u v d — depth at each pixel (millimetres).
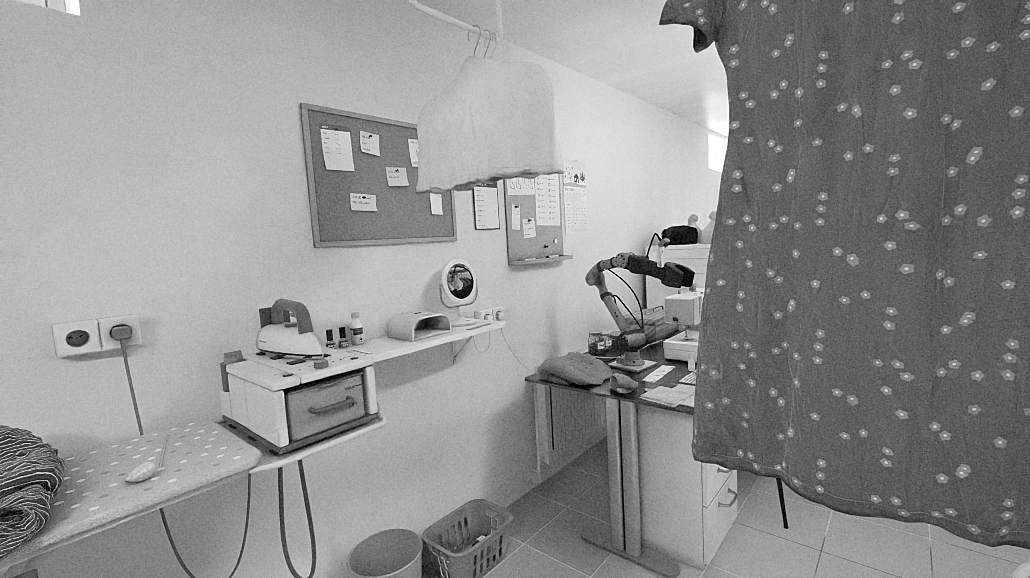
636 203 3269
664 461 1822
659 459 1836
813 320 687
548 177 2450
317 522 1531
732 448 779
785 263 712
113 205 1126
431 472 1896
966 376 584
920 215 588
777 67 690
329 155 1528
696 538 1770
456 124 1306
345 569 1611
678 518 1809
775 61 691
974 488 589
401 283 1768
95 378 1106
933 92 572
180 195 1229
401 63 1751
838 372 669
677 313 2052
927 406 606
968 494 594
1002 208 554
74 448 1080
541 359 2452
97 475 889
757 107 718
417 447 1839
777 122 697
